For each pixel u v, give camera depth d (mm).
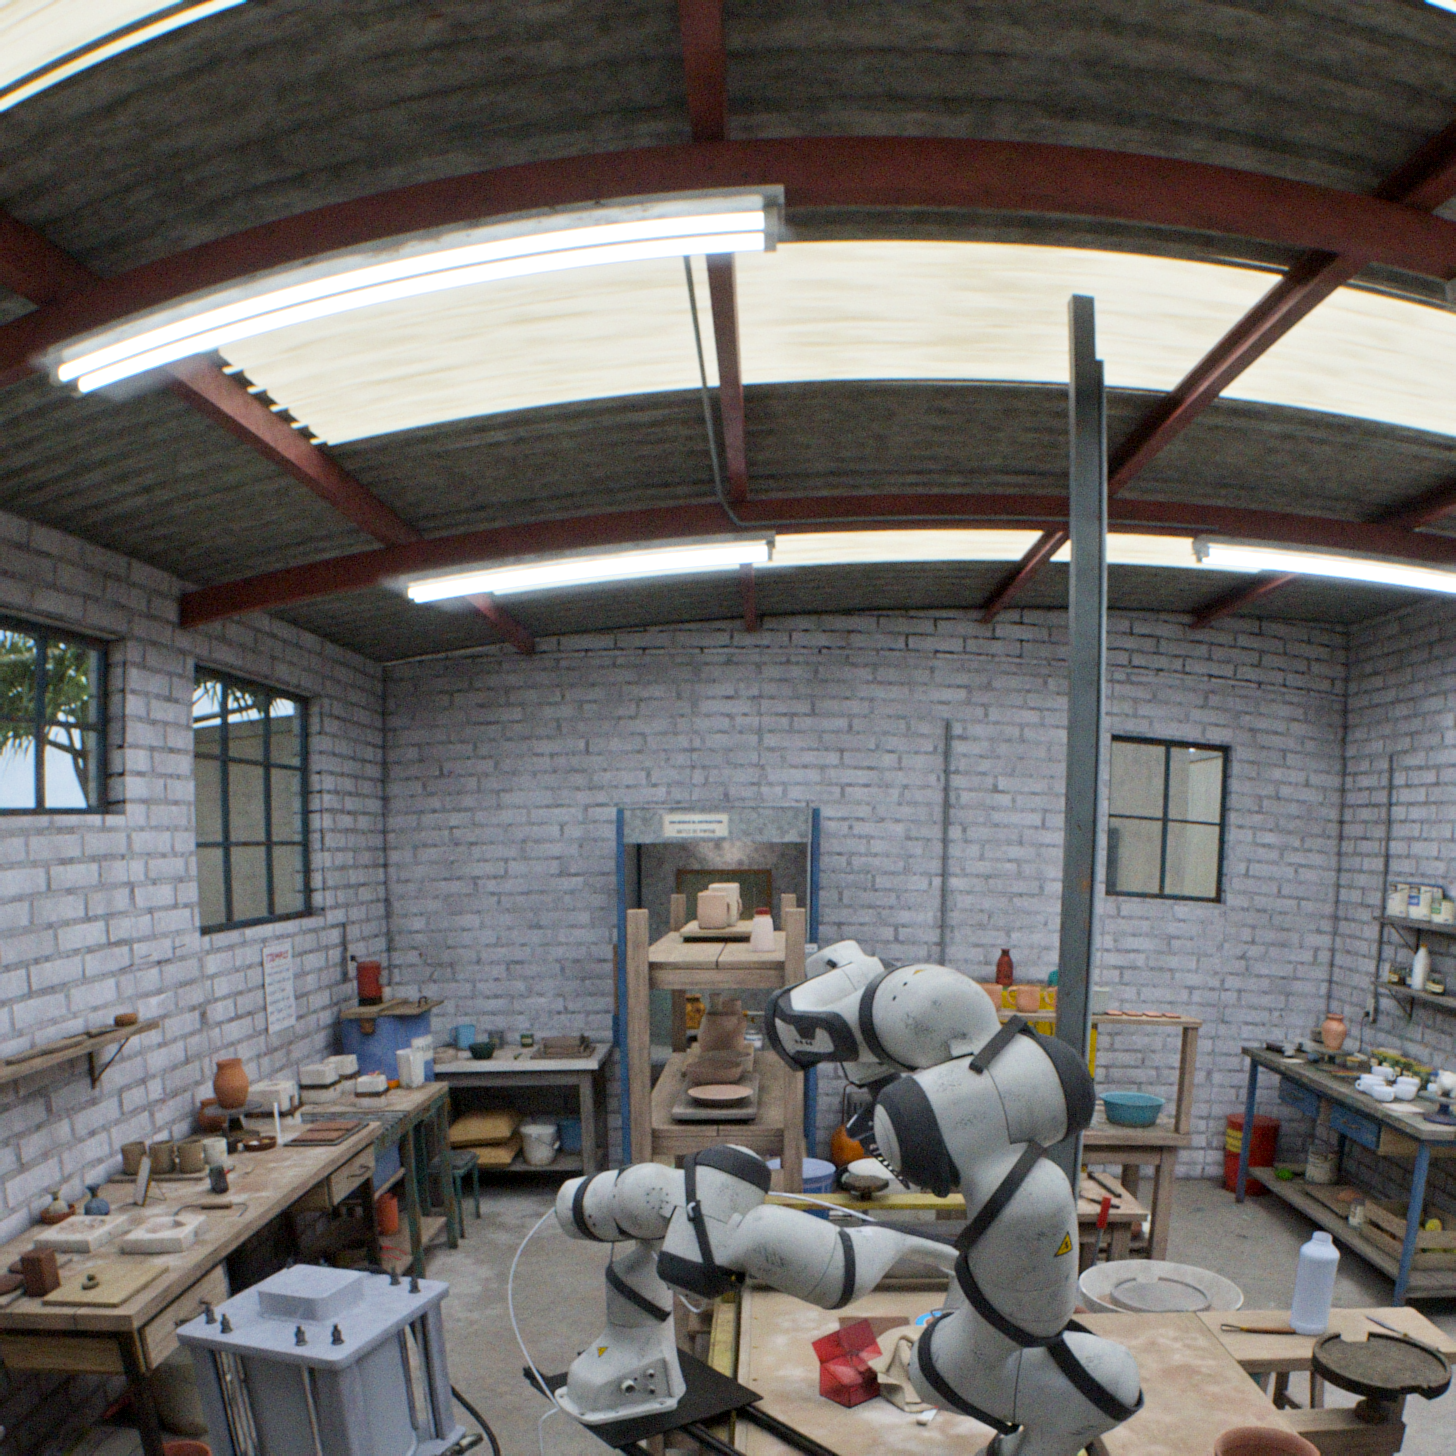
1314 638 5526
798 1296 1528
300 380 2026
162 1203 2931
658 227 1248
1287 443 2819
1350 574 3416
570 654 5405
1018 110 1228
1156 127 1238
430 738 5499
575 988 6001
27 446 1849
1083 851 2280
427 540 3198
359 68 911
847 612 5508
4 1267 2377
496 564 3231
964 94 1174
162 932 3423
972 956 6062
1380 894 5535
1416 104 983
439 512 3195
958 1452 1838
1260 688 5624
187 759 3437
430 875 5745
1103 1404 1205
